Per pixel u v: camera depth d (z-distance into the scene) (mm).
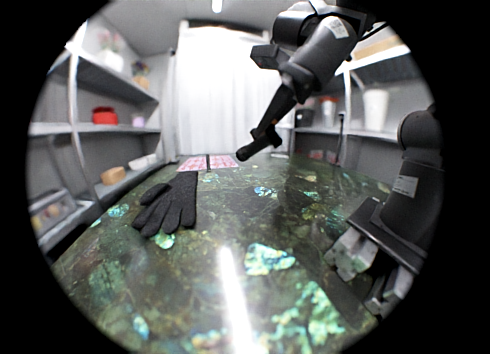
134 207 155
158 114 1061
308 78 63
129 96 631
